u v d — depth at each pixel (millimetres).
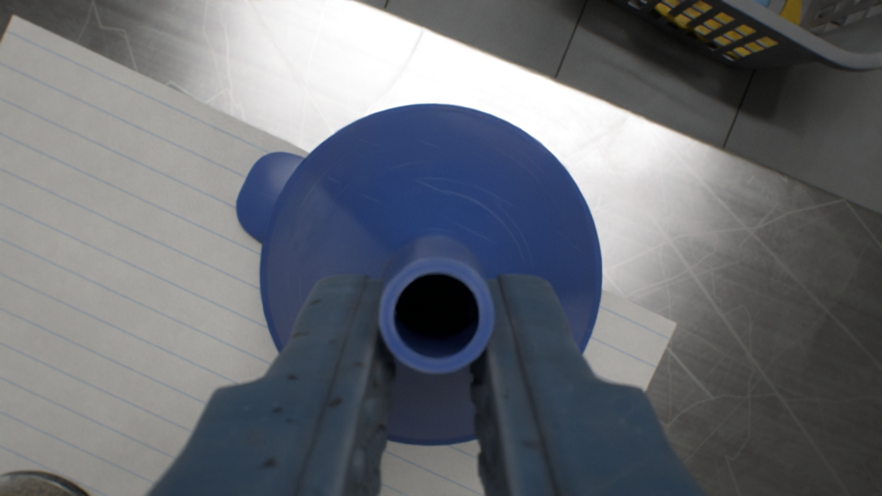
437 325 158
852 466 160
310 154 149
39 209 156
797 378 160
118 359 157
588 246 147
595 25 1055
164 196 156
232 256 157
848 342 160
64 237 156
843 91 1062
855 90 1063
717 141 1061
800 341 159
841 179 1065
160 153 156
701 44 1022
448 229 107
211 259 157
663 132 158
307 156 149
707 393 159
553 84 157
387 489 158
